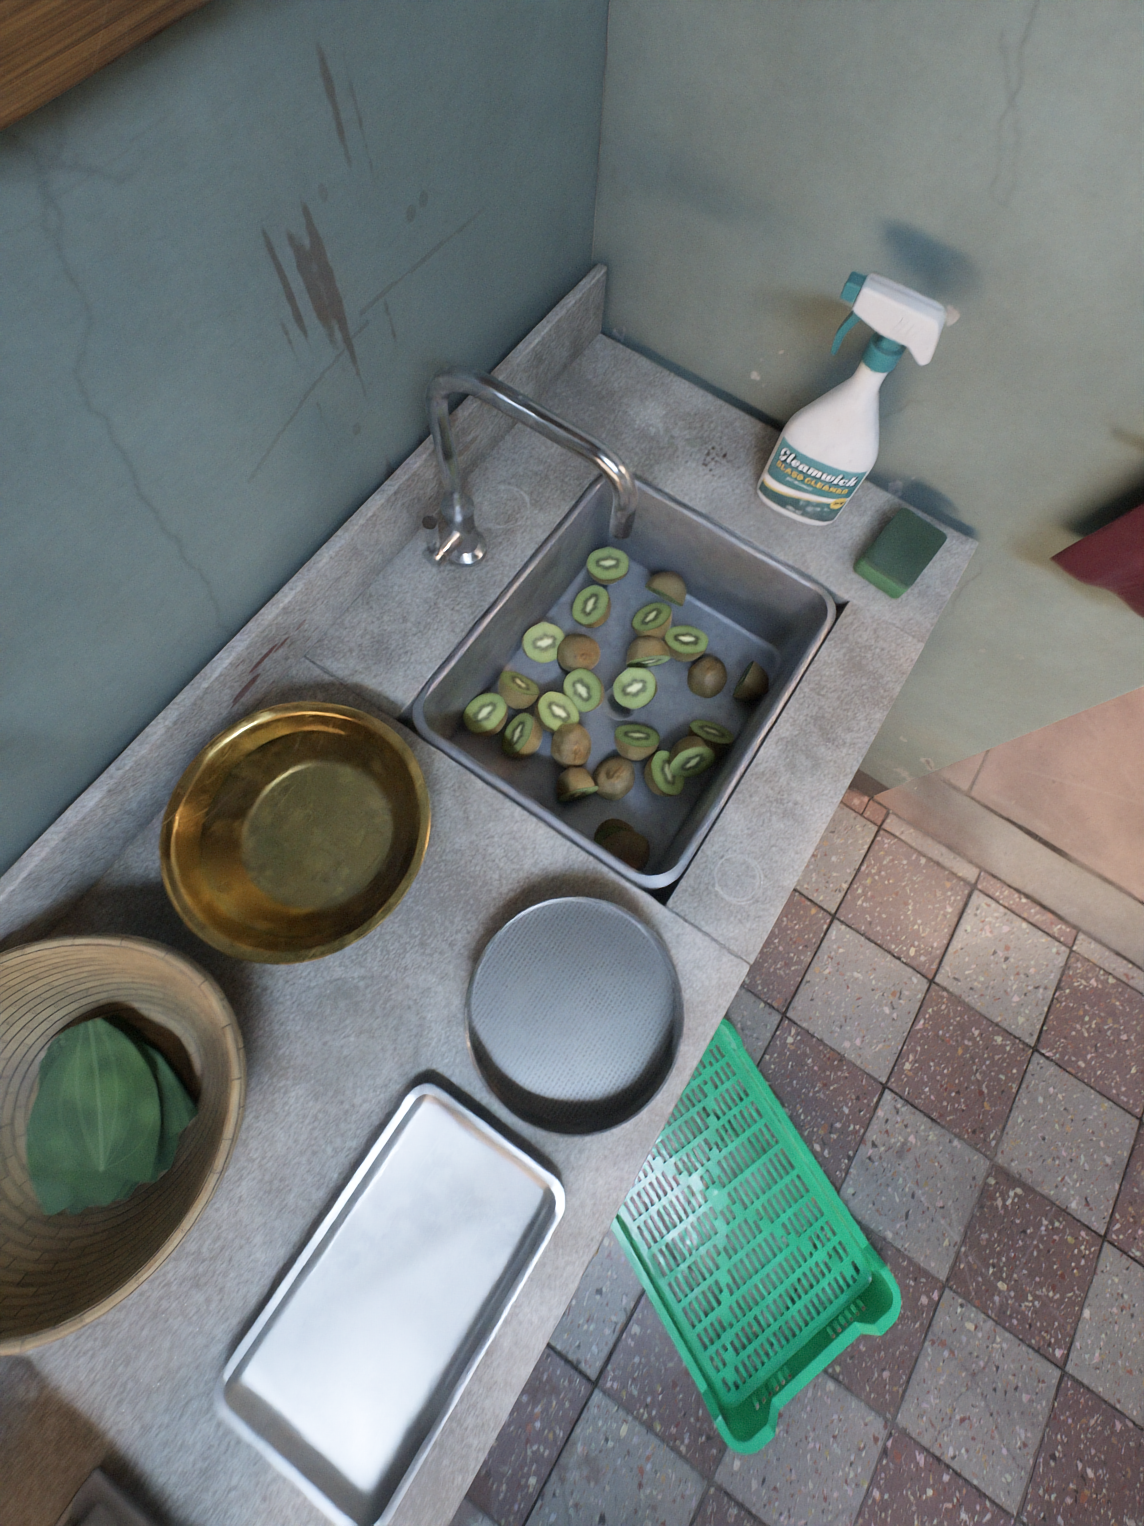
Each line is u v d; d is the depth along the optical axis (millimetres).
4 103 277
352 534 642
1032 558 788
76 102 314
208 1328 506
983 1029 1405
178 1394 493
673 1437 1156
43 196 323
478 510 762
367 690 683
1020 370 630
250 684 635
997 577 839
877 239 611
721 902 633
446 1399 487
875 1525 1133
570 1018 585
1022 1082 1376
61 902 579
